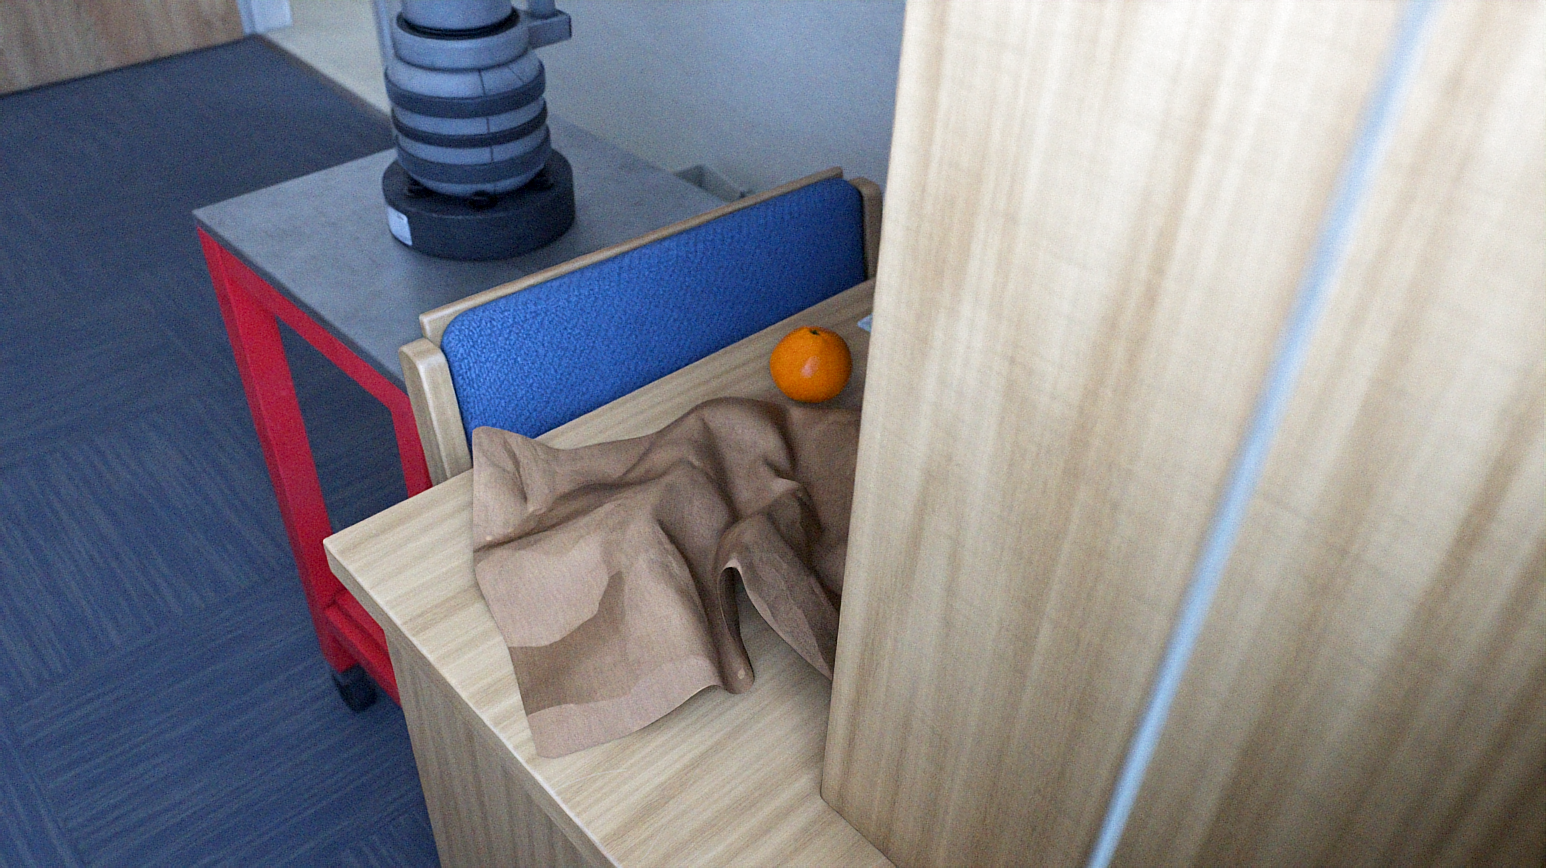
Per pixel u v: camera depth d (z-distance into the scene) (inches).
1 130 114.34
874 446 17.56
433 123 39.63
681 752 24.20
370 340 37.75
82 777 57.70
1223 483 13.19
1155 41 11.63
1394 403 11.34
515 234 41.74
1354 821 13.77
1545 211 9.71
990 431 15.61
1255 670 13.94
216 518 72.55
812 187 39.93
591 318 34.85
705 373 34.86
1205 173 11.81
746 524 26.23
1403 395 11.24
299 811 56.68
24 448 77.06
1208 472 13.28
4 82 119.83
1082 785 17.20
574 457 31.47
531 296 33.82
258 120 118.46
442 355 32.54
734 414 31.52
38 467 75.64
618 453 31.36
